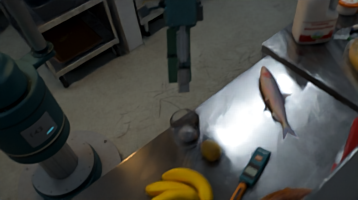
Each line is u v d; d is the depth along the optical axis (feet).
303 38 3.549
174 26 2.437
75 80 7.566
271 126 3.041
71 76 7.656
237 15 8.423
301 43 3.610
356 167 0.823
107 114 6.886
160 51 7.885
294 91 3.259
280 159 2.833
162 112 6.784
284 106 3.102
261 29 8.021
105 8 6.837
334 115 3.049
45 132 4.328
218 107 3.227
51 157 4.992
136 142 6.405
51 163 5.092
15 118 3.881
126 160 2.968
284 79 3.363
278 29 7.965
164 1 2.559
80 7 6.418
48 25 6.207
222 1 8.830
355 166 0.825
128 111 6.882
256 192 2.677
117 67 7.694
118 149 6.347
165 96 7.033
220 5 8.734
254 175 2.687
